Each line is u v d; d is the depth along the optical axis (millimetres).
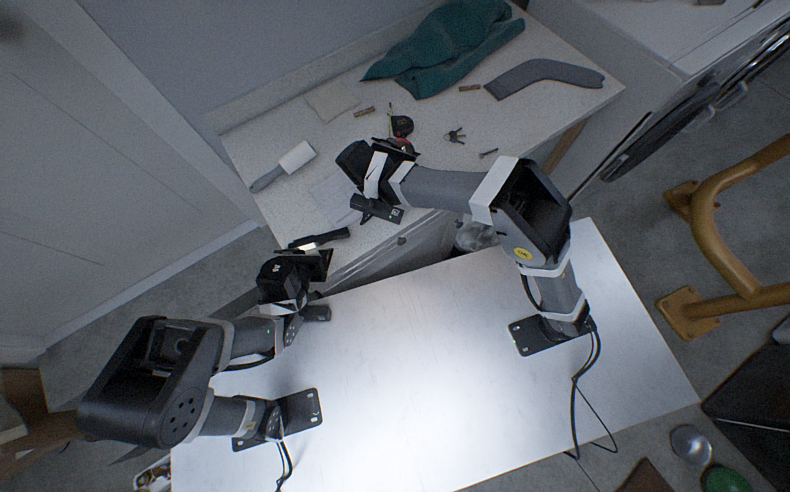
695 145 1972
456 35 1057
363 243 827
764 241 1723
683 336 1529
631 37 970
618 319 693
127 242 1172
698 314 1488
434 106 994
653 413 623
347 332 704
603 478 1354
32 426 1203
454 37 1058
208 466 618
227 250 1432
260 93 950
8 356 1197
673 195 1806
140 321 340
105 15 649
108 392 299
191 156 988
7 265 981
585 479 1355
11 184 821
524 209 421
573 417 620
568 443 610
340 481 601
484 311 710
